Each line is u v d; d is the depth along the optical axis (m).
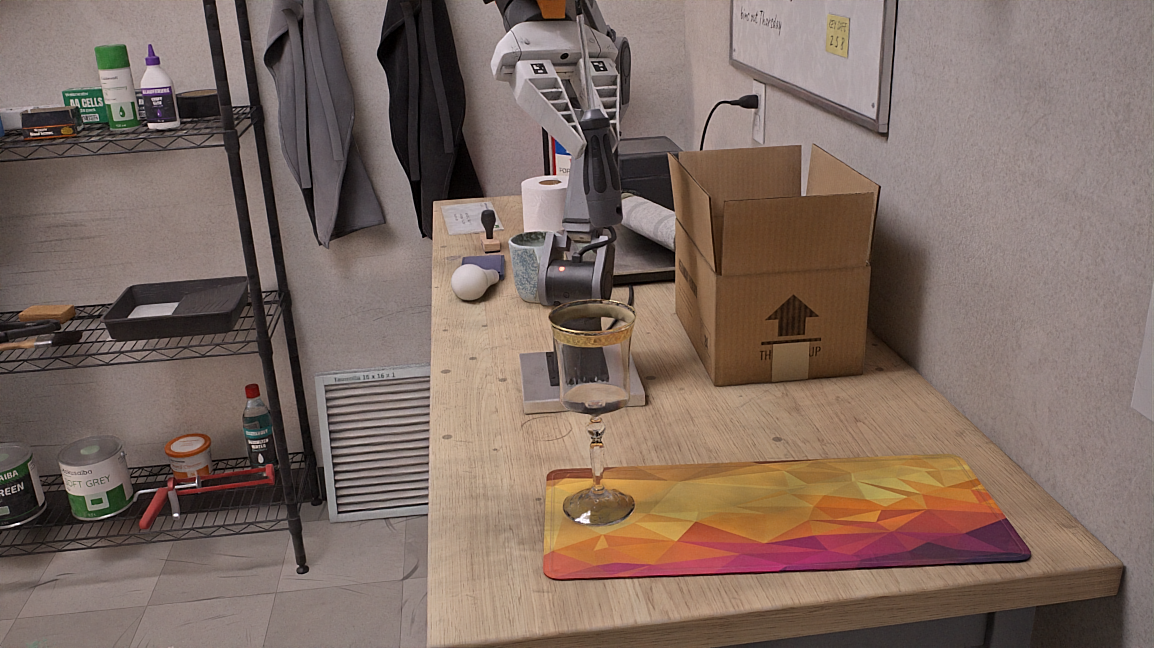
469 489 1.066
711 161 1.450
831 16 1.459
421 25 2.251
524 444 1.154
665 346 1.405
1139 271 0.851
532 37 0.919
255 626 2.250
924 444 1.116
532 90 0.894
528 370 1.303
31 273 2.430
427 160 2.366
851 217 1.201
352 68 2.355
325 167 2.330
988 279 1.104
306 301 2.546
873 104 1.341
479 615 0.868
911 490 1.023
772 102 1.804
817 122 1.588
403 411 2.627
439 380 1.329
